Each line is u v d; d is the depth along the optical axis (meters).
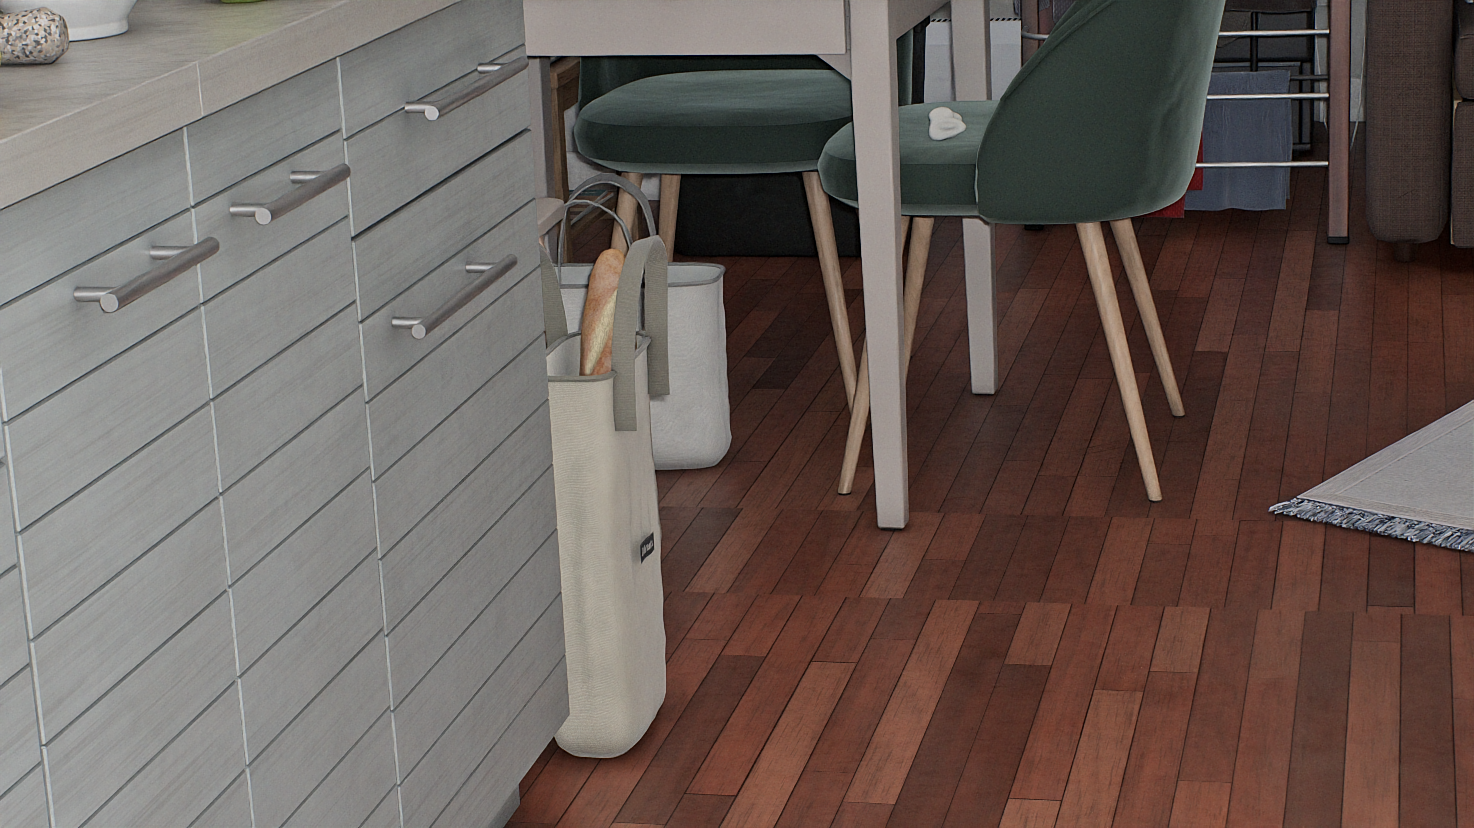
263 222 2.031
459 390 2.561
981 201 3.743
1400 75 4.884
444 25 2.505
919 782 2.973
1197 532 3.711
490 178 2.638
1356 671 3.217
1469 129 4.879
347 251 2.284
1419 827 2.810
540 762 3.071
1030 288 5.045
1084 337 4.699
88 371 1.836
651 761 3.060
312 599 2.222
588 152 4.216
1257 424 4.171
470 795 2.610
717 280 4.019
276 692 2.153
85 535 1.836
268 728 2.139
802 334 4.805
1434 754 2.981
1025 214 3.738
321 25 2.123
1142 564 3.600
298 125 2.178
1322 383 4.367
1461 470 3.883
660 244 3.024
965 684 3.233
